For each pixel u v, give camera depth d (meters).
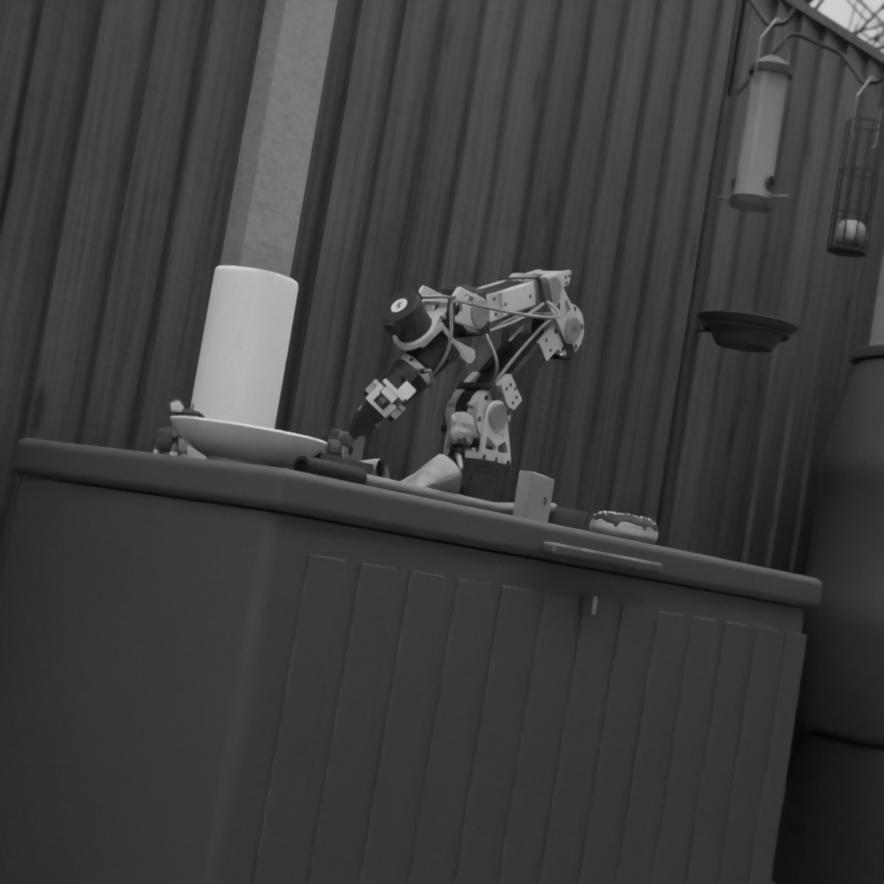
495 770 2.312
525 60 3.169
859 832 3.386
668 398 3.543
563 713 2.410
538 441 3.268
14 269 2.447
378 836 2.164
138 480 2.168
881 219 4.096
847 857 3.388
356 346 2.920
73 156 2.506
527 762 2.357
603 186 3.346
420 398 3.040
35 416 2.484
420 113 3.003
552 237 3.268
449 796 2.252
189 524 2.109
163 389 2.645
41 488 2.320
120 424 2.599
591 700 2.447
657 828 2.583
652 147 3.455
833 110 3.925
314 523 2.057
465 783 2.276
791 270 3.826
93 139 2.524
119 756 2.125
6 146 2.432
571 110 3.281
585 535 2.398
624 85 3.375
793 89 3.783
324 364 2.879
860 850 3.375
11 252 2.440
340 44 2.859
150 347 2.626
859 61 3.980
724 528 3.711
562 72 3.245
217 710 2.022
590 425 3.386
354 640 2.112
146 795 2.080
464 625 2.250
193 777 2.031
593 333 3.365
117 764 2.125
